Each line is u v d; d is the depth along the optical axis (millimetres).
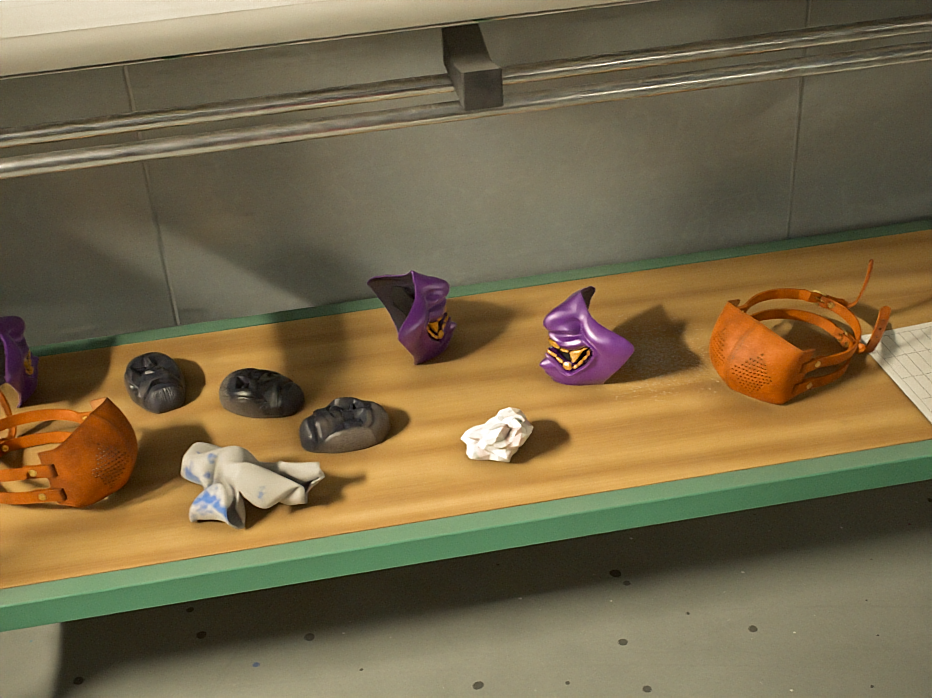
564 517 1602
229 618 1840
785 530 1919
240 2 1247
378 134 1969
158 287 2045
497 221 2084
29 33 1228
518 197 2067
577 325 1759
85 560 1581
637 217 2124
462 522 1599
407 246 2080
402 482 1664
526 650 1763
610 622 1795
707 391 1780
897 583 1823
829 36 1456
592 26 1935
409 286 1881
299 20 1268
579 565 1885
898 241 2060
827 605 1798
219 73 1877
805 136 2096
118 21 1237
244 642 1802
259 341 1935
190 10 1243
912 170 2164
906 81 2073
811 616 1783
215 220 2000
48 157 1308
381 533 1591
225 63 1871
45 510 1659
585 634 1780
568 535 1619
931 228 2086
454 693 1711
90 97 1864
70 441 1599
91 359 1922
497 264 2126
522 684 1717
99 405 1658
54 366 1912
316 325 1960
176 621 1841
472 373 1842
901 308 1912
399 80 1407
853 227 2205
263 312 2100
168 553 1583
